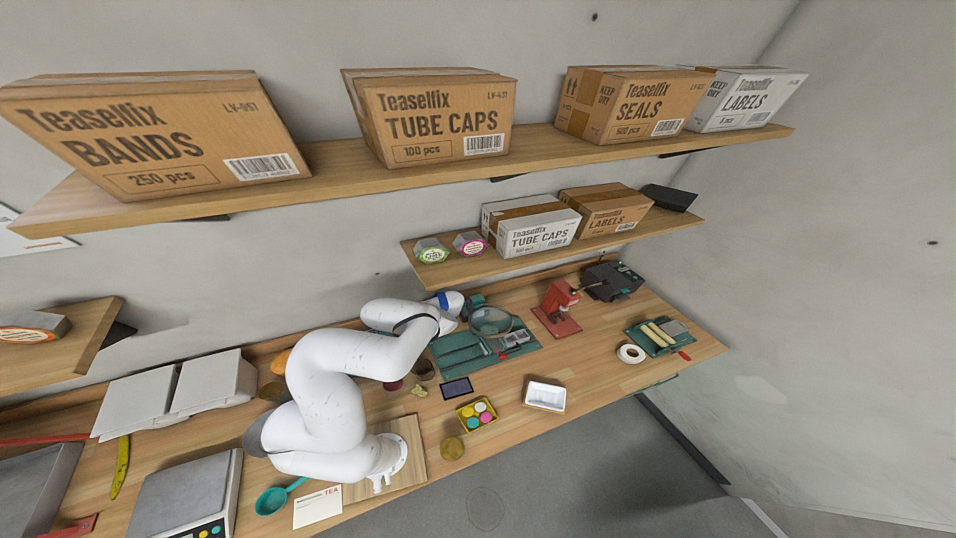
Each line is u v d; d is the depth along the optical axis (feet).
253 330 2.807
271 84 1.346
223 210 1.108
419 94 1.117
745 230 2.829
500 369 3.088
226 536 2.008
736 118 1.922
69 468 2.287
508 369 3.091
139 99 0.849
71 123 0.831
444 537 4.021
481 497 4.368
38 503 2.049
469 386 2.903
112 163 0.937
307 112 1.488
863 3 1.774
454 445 2.300
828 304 2.499
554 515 4.235
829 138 2.114
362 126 1.410
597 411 5.386
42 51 1.043
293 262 2.281
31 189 1.347
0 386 1.462
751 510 4.349
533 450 4.866
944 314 1.977
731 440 4.014
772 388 3.220
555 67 1.755
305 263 2.335
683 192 2.871
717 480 4.541
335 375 1.409
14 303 1.757
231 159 1.065
